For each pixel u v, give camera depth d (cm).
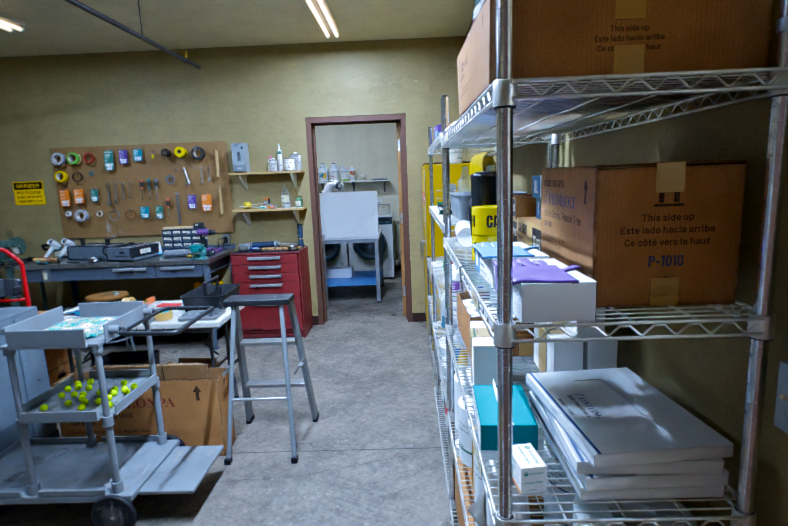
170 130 521.1
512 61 76.1
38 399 241.4
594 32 79.2
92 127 522.0
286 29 455.5
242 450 300.7
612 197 86.7
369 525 231.5
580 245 95.5
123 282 550.5
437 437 306.8
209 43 491.0
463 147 309.9
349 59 505.6
